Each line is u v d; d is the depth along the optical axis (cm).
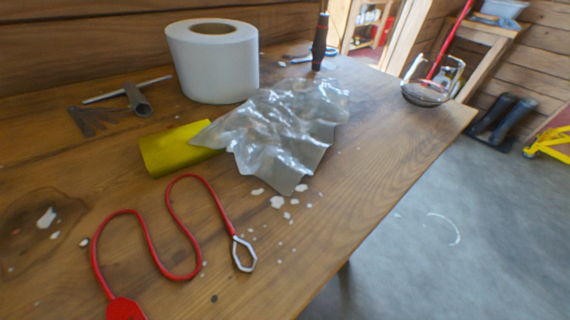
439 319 91.7
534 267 111.2
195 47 31.7
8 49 33.8
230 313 17.3
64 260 19.1
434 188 145.0
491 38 140.9
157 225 22.0
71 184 24.7
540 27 157.0
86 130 30.6
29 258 18.9
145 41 45.0
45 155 27.4
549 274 109.1
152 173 25.5
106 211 22.7
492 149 181.7
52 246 19.8
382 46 368.4
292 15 65.5
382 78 53.4
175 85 42.9
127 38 42.8
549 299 100.6
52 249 19.6
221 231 22.1
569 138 155.5
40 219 21.5
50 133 30.4
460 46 195.3
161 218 22.6
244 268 19.5
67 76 40.1
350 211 25.1
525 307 97.4
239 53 34.3
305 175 28.5
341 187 27.5
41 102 35.4
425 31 141.4
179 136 28.7
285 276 19.6
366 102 44.0
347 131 36.3
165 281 18.5
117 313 16.4
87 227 21.3
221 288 18.5
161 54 48.3
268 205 24.8
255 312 17.5
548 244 121.4
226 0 50.9
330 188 27.3
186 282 18.6
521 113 172.7
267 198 25.4
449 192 143.5
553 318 95.1
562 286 105.3
